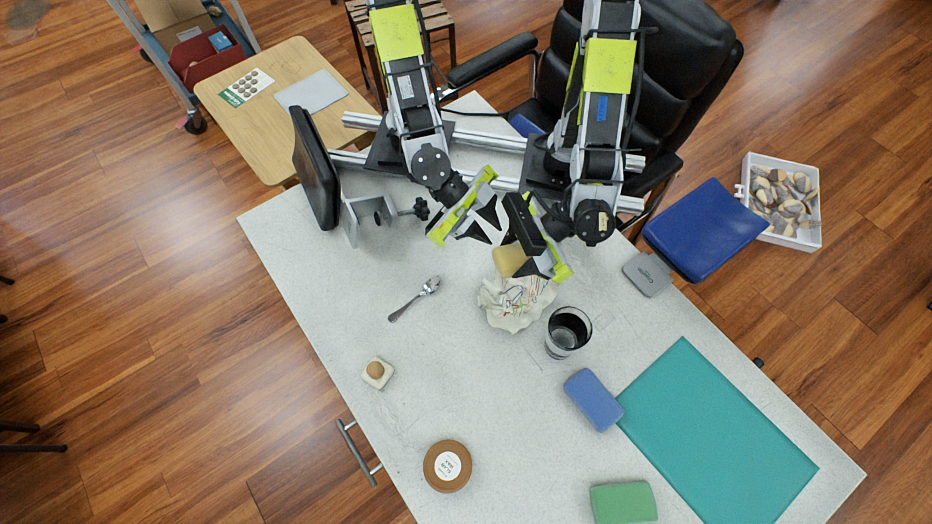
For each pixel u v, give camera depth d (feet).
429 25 5.607
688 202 3.320
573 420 2.785
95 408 5.130
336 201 3.126
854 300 5.752
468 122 3.866
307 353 5.422
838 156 6.792
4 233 6.146
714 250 3.157
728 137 6.950
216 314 5.638
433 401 2.832
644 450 2.706
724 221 3.281
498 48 4.510
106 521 4.634
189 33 6.699
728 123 7.077
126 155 6.752
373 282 3.195
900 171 6.670
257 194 6.447
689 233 3.234
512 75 7.533
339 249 3.312
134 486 4.778
